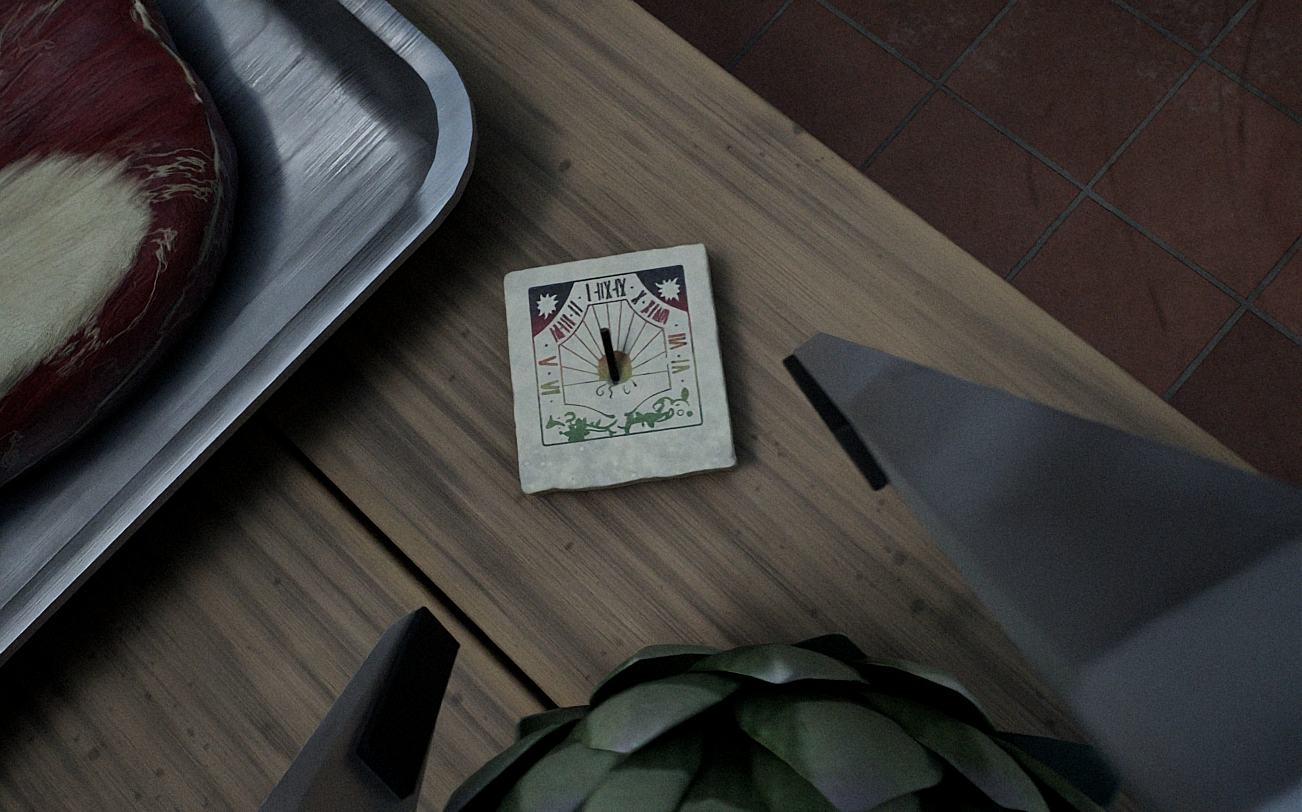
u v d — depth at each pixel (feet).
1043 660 0.175
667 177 0.764
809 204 0.745
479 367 0.753
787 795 0.313
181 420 0.765
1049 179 3.231
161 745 0.727
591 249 0.760
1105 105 3.256
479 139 0.791
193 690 0.732
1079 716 0.182
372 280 0.671
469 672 0.708
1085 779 0.448
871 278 0.728
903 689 0.458
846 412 0.290
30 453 0.714
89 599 0.756
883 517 0.693
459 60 0.808
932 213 3.259
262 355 0.671
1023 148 3.263
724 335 0.733
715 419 0.683
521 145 0.785
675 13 3.524
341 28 0.754
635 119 0.777
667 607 0.700
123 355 0.711
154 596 0.750
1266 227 3.111
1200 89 3.226
